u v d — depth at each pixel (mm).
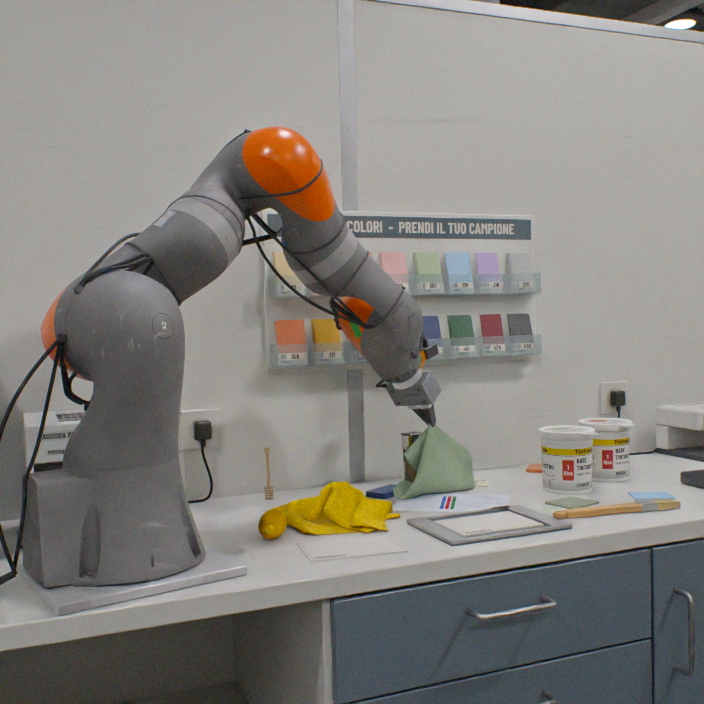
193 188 1390
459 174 1983
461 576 1305
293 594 1199
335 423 1882
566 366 2117
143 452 1192
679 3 4929
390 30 1904
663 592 1460
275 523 1410
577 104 2105
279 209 1458
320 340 1836
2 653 1612
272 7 1797
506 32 2020
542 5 5221
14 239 1616
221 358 1778
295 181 1409
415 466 1771
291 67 1818
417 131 1938
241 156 1419
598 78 2127
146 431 1190
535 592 1358
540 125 2065
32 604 1129
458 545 1358
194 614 1145
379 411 1922
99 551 1172
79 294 1189
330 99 1854
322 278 1542
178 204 1337
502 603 1334
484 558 1319
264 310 1811
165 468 1222
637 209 2187
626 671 1434
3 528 1558
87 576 1156
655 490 1732
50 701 1648
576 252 2118
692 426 2059
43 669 1641
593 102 2124
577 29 2098
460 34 1973
